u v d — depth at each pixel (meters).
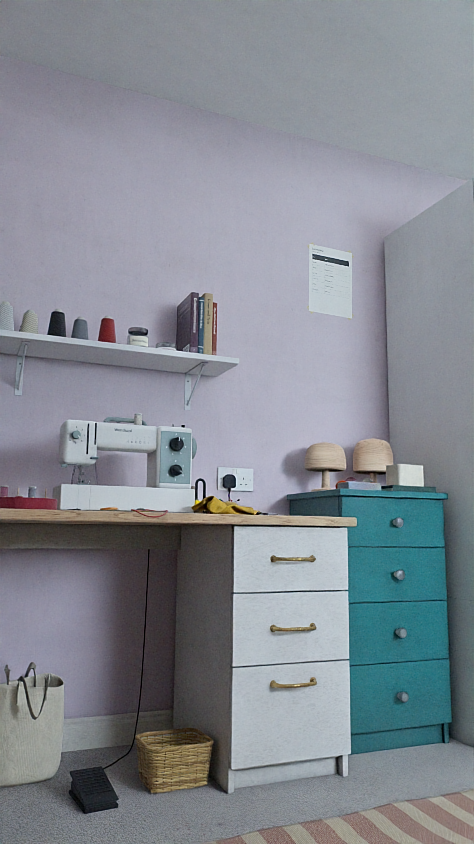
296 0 2.156
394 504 2.311
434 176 3.150
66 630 2.209
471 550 2.313
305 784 1.881
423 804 1.720
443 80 2.524
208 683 1.997
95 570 2.274
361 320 2.861
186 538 2.285
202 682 2.044
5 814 1.655
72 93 2.503
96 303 2.417
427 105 2.671
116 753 2.126
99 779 1.777
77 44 2.362
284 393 2.662
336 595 2.003
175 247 2.572
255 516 1.915
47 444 2.275
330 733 1.928
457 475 2.406
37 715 1.885
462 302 2.451
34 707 1.882
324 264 2.829
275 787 1.856
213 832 1.570
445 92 2.592
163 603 2.347
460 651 2.325
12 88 2.416
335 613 1.992
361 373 2.820
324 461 2.477
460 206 2.501
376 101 2.650
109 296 2.440
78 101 2.508
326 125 2.809
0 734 1.836
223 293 2.623
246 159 2.758
